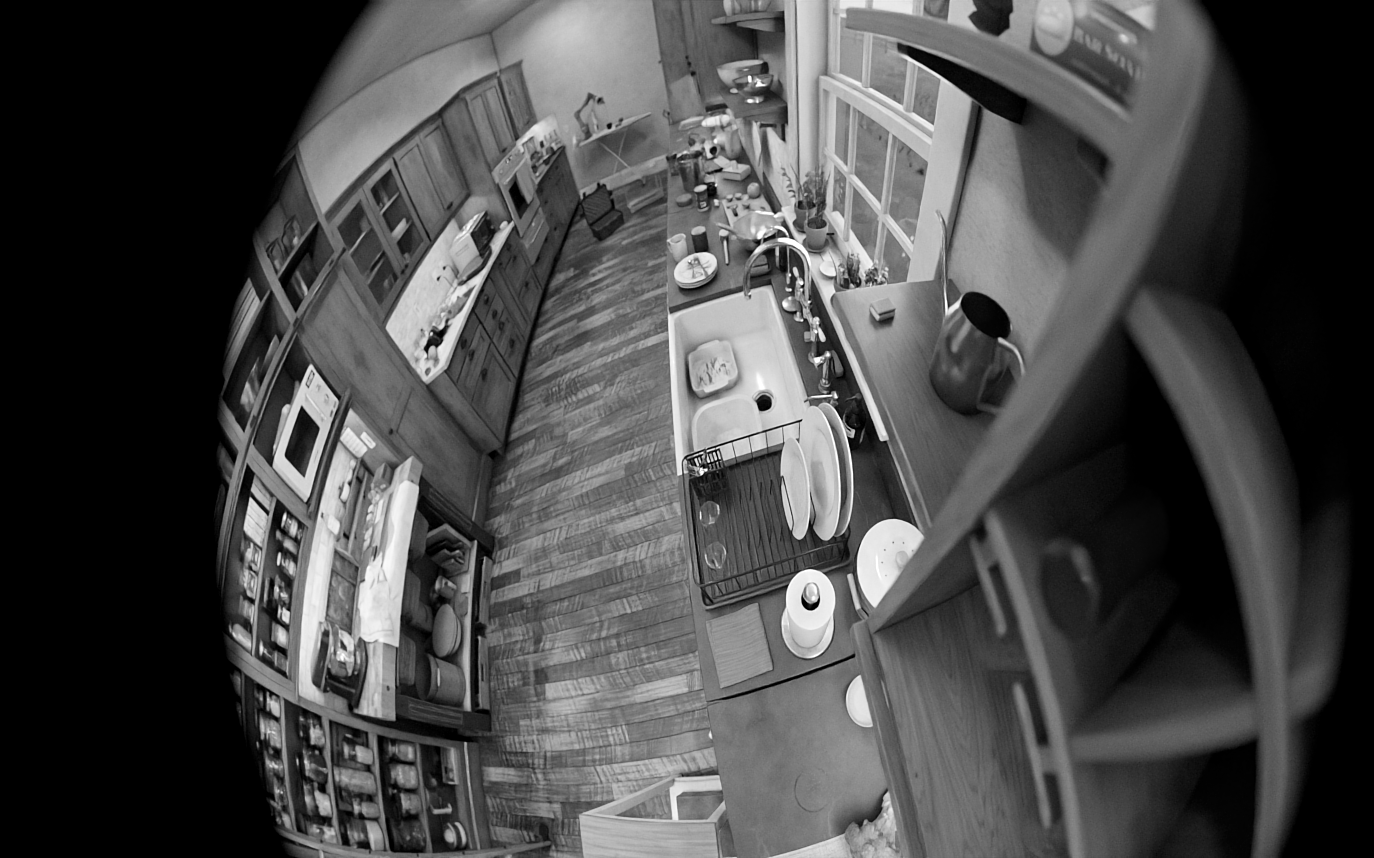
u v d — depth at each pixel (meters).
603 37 2.440
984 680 0.345
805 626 0.660
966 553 0.207
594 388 2.494
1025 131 0.261
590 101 3.078
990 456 0.131
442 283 1.872
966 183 0.405
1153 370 0.091
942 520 0.184
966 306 0.384
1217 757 0.062
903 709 0.342
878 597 0.709
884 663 0.362
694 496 1.041
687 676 1.697
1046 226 0.294
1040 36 0.095
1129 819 0.077
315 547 0.596
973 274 0.464
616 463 2.209
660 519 2.040
